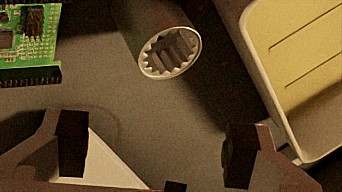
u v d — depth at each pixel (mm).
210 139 389
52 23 248
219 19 305
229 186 184
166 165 390
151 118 345
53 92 294
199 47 253
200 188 434
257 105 381
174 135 368
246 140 179
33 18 231
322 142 375
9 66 255
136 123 342
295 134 385
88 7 263
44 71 261
